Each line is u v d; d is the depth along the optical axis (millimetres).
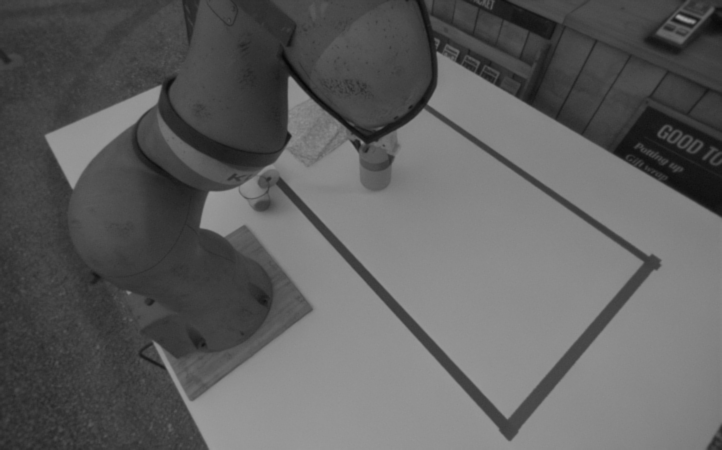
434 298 880
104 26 3046
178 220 528
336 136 1182
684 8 1126
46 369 1552
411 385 775
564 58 1359
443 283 901
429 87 380
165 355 806
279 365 803
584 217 997
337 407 755
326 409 754
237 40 341
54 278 1785
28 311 1695
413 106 368
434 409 750
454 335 831
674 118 1193
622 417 735
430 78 355
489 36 1538
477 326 841
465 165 1109
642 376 776
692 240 952
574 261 926
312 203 1043
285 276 903
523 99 1523
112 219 479
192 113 379
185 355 804
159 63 2743
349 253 952
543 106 1531
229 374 795
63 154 1170
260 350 822
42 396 1494
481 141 1162
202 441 1396
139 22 3069
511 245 955
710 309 851
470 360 801
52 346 1605
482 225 990
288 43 313
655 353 800
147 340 1606
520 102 1260
